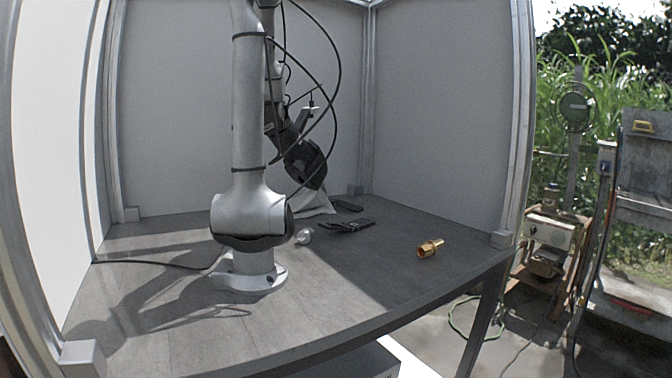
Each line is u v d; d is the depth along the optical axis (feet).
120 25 1.638
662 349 2.346
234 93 1.123
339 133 3.140
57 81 0.877
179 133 2.250
